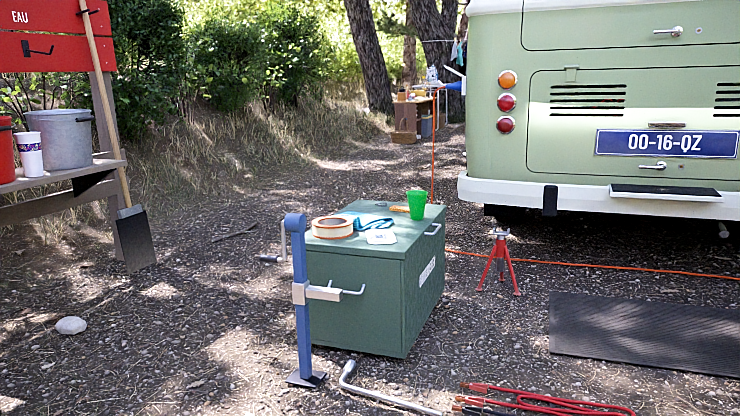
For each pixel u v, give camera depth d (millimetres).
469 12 2483
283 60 6040
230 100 5377
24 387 1770
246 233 3354
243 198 4268
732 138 2186
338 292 1620
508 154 2524
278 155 5477
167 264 2854
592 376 1747
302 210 3869
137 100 3893
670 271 2556
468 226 3405
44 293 2520
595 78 2306
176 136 4647
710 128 2207
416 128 7283
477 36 2473
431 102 8093
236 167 4781
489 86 2478
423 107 7866
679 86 2207
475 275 2595
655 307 2193
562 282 2490
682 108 2222
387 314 1802
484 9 2408
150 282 2621
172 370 1831
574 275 2568
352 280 1816
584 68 2313
